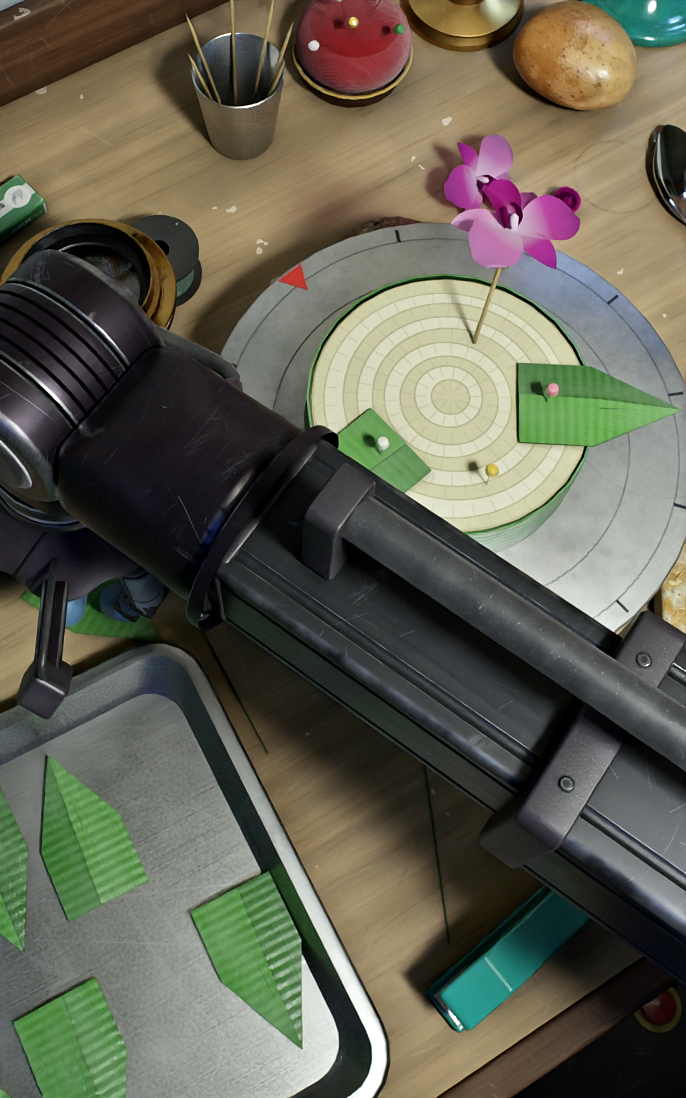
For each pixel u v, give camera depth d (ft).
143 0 2.770
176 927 2.140
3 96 2.786
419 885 2.168
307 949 2.114
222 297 2.622
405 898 2.159
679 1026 3.889
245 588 1.303
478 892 2.162
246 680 2.308
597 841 1.176
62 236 2.250
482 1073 2.055
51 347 1.402
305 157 2.758
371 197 2.716
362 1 2.709
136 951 2.126
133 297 1.542
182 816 2.211
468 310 2.202
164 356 1.426
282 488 1.343
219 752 2.208
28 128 2.793
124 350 1.442
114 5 2.735
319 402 2.134
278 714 2.284
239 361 2.321
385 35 2.689
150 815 2.212
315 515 1.174
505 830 1.249
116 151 2.767
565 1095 3.817
